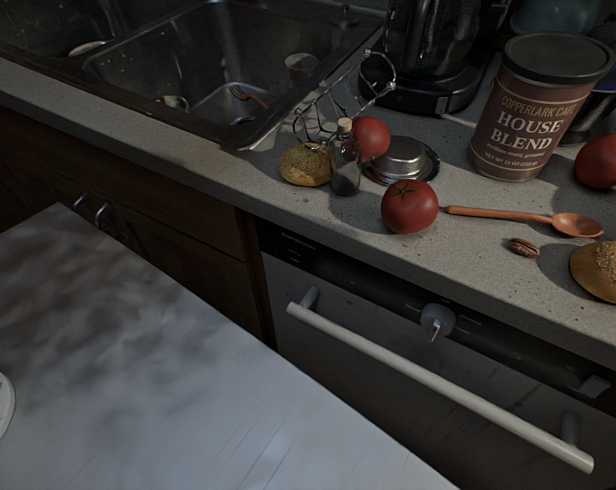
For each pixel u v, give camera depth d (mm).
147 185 669
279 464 361
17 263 506
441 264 424
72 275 494
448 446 805
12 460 368
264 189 501
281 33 879
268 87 990
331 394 400
